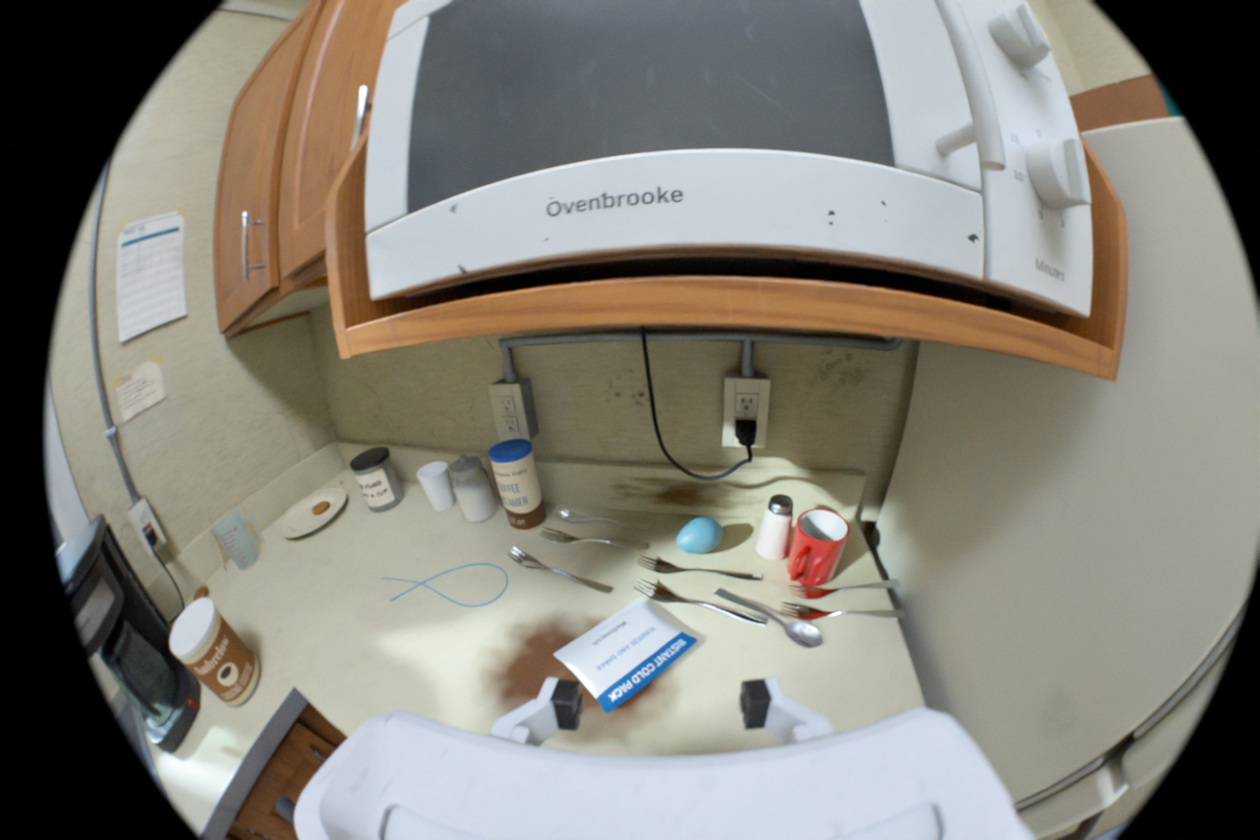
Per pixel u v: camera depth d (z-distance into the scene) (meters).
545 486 0.697
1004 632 0.197
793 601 0.452
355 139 0.156
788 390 0.557
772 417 0.581
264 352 0.528
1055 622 0.134
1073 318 0.119
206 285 0.292
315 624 0.340
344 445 0.798
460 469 0.600
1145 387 0.071
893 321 0.122
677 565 0.541
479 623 0.420
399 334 0.163
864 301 0.122
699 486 0.635
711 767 0.069
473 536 0.603
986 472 0.281
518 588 0.491
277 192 0.229
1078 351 0.097
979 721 0.175
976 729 0.173
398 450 0.747
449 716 0.278
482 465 0.639
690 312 0.137
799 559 0.433
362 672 0.296
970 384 0.314
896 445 0.558
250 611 0.297
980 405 0.295
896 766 0.053
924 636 0.342
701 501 0.648
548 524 0.645
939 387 0.386
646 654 0.372
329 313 0.645
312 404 0.720
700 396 0.588
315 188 0.216
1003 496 0.247
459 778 0.054
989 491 0.272
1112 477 0.105
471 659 0.361
